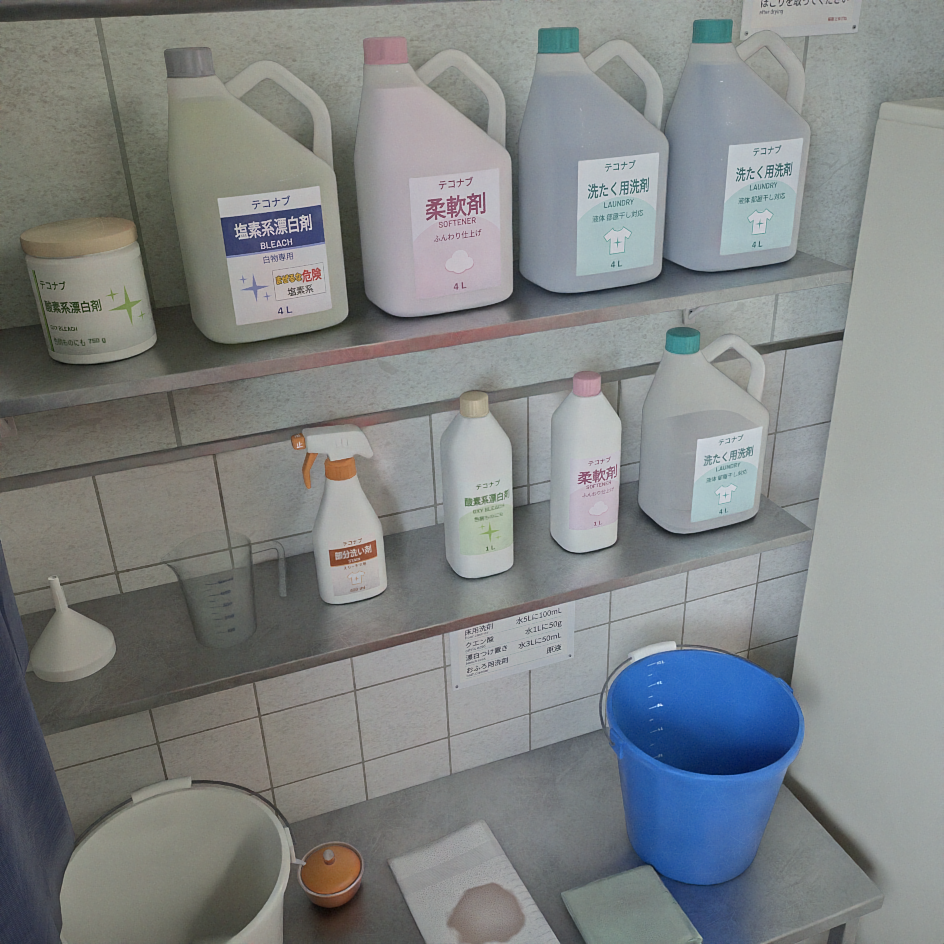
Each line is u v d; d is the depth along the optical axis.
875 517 1.395
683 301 1.130
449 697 1.584
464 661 1.556
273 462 1.291
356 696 1.513
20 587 1.238
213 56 1.059
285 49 1.082
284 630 1.202
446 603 1.243
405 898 1.425
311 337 1.034
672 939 1.336
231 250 0.966
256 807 1.270
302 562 1.342
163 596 1.278
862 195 1.454
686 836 1.375
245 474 1.284
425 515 1.415
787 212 1.192
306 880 1.408
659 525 1.400
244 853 1.317
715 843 1.375
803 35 1.302
